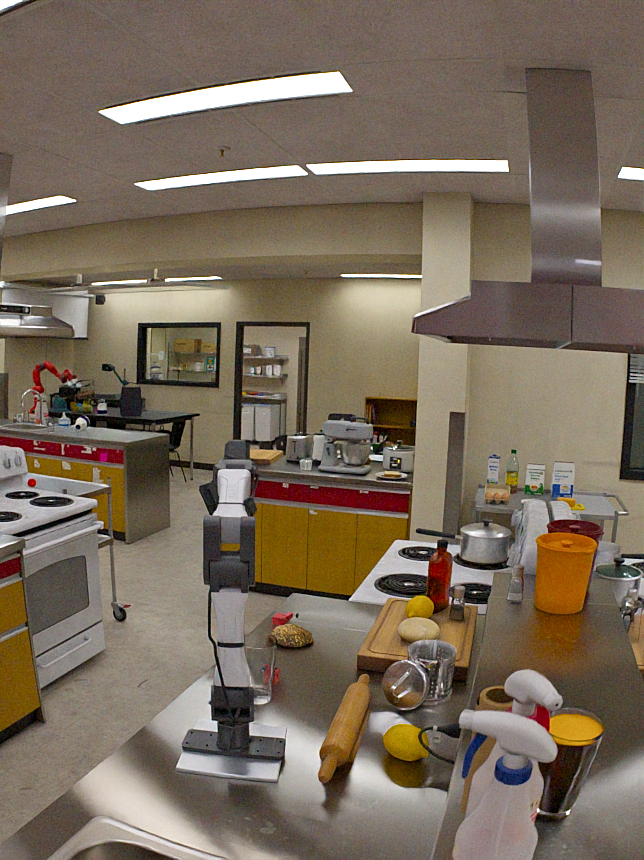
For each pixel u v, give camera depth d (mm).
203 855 801
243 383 12741
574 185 1921
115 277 8552
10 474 3157
